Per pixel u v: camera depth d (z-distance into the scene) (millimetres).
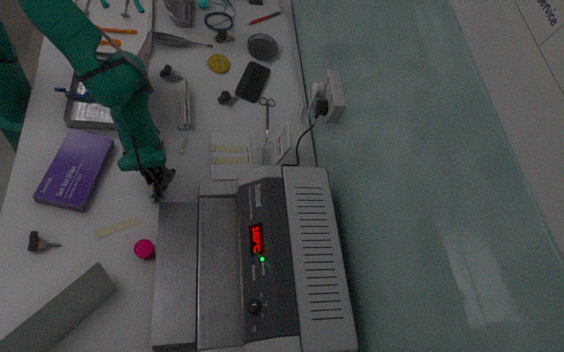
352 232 922
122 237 943
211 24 1340
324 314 808
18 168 970
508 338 496
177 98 1160
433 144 641
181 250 909
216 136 1128
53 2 641
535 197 469
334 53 1062
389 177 768
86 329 840
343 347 785
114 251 924
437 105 635
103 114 1087
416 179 683
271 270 830
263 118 1200
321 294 826
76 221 939
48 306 748
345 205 963
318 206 923
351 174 935
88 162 982
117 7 1278
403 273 715
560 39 448
